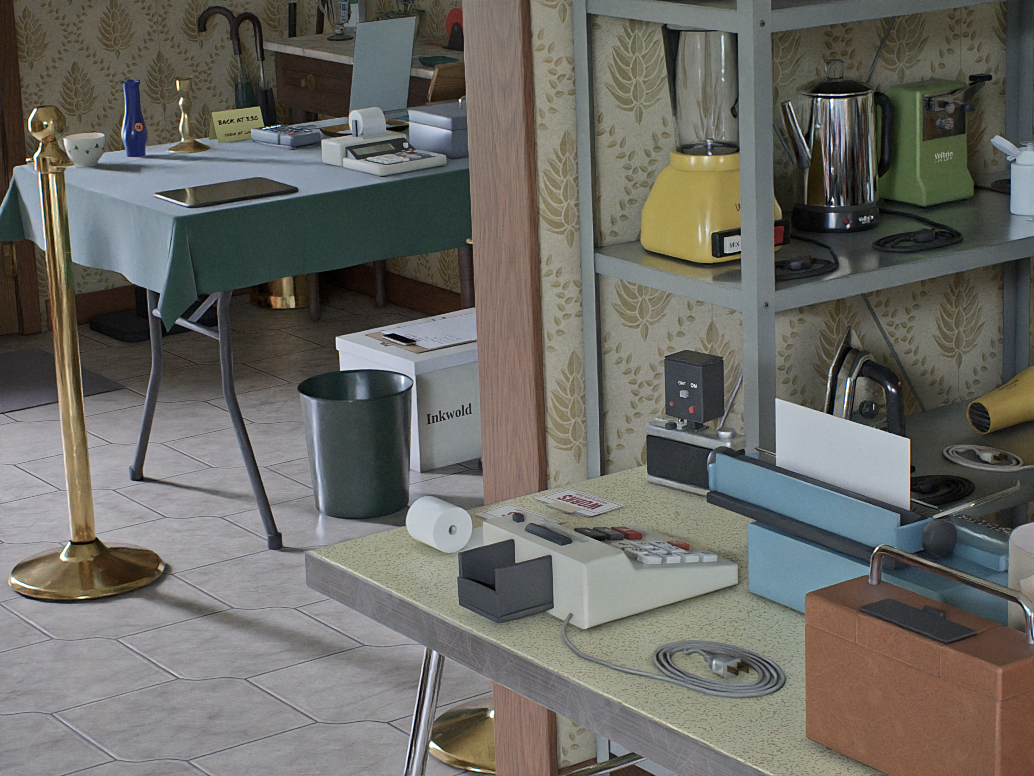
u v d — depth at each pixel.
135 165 5.478
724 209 3.606
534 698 2.610
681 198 3.632
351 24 6.998
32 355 6.891
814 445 2.738
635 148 3.781
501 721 3.993
